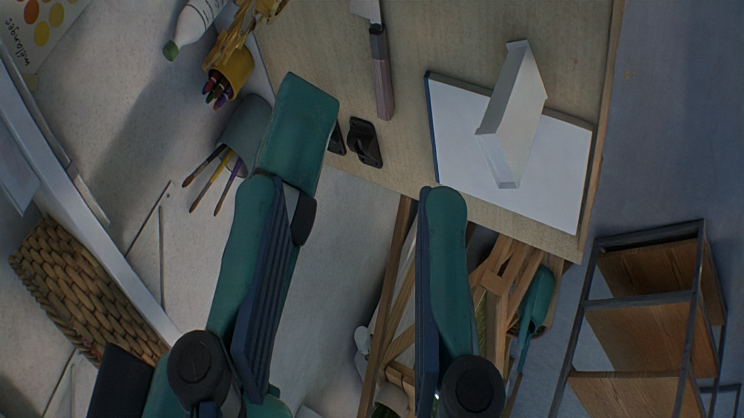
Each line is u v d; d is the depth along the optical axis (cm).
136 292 59.6
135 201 83.9
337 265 157.3
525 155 57.7
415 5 64.3
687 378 131.3
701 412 140.7
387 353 158.8
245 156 93.5
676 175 149.3
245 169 99.2
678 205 156.2
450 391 10.9
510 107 55.0
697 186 146.1
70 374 75.7
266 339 13.3
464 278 12.6
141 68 78.8
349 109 85.9
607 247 190.8
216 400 11.3
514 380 313.2
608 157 162.7
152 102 82.7
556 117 62.4
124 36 74.1
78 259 55.2
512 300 137.7
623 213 174.6
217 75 87.1
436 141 77.8
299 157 19.5
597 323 180.0
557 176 68.6
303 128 20.0
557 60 58.0
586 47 54.4
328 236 148.4
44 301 51.4
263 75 92.5
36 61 60.0
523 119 57.3
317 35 77.9
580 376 165.2
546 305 169.6
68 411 76.6
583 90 58.5
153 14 78.3
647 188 160.6
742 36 104.2
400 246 134.7
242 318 12.0
